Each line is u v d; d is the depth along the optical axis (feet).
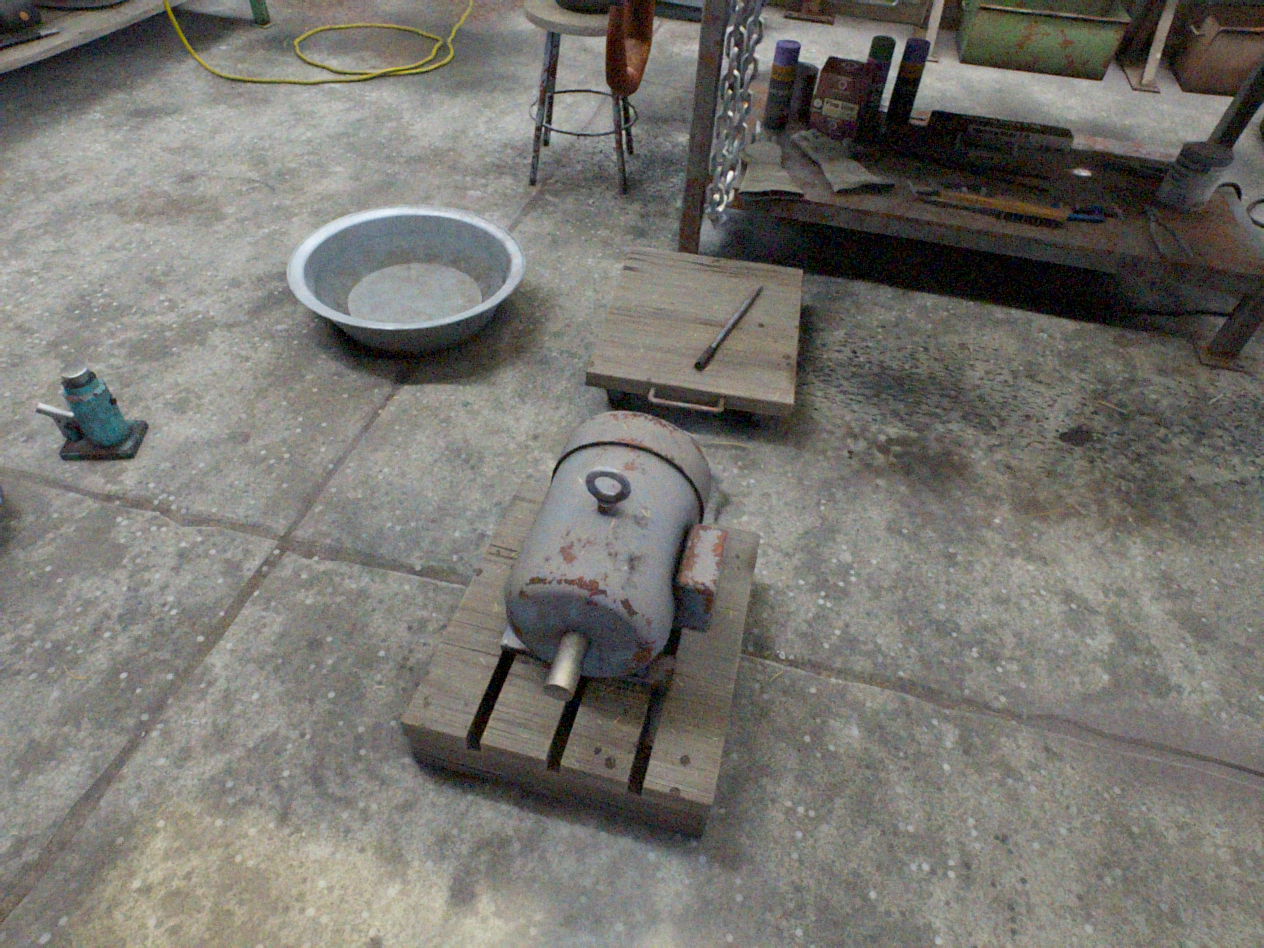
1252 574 4.985
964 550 4.969
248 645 4.215
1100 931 3.525
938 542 5.001
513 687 3.685
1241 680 4.452
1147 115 10.084
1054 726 4.199
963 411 5.896
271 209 7.249
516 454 5.303
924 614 4.616
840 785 3.891
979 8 10.514
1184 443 5.799
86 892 3.395
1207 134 9.751
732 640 3.930
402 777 3.786
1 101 8.297
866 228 6.447
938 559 4.906
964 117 7.364
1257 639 4.649
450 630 3.873
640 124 9.021
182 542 4.646
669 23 11.415
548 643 3.452
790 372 5.434
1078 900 3.603
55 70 8.924
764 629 4.472
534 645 3.506
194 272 6.501
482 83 9.526
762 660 4.341
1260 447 5.820
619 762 3.474
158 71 9.149
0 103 8.265
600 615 3.225
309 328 6.093
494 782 3.795
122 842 3.526
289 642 4.241
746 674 4.270
